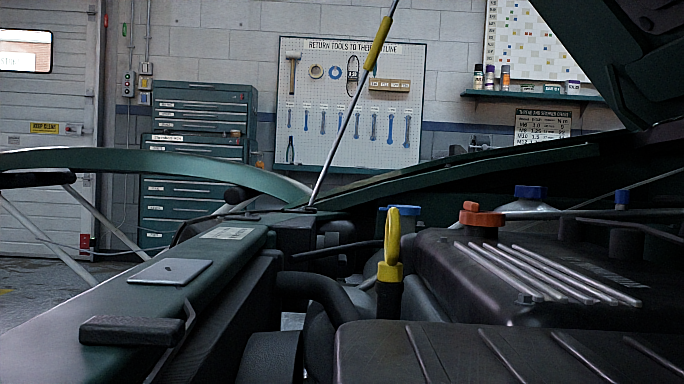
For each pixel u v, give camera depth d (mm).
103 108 4290
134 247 2389
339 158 4302
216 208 3822
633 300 376
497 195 1103
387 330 317
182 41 4273
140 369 277
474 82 4163
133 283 392
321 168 4154
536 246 658
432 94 4303
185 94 3947
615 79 1018
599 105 4314
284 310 813
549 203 1103
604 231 1035
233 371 460
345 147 4298
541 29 4241
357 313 661
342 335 306
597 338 323
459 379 248
